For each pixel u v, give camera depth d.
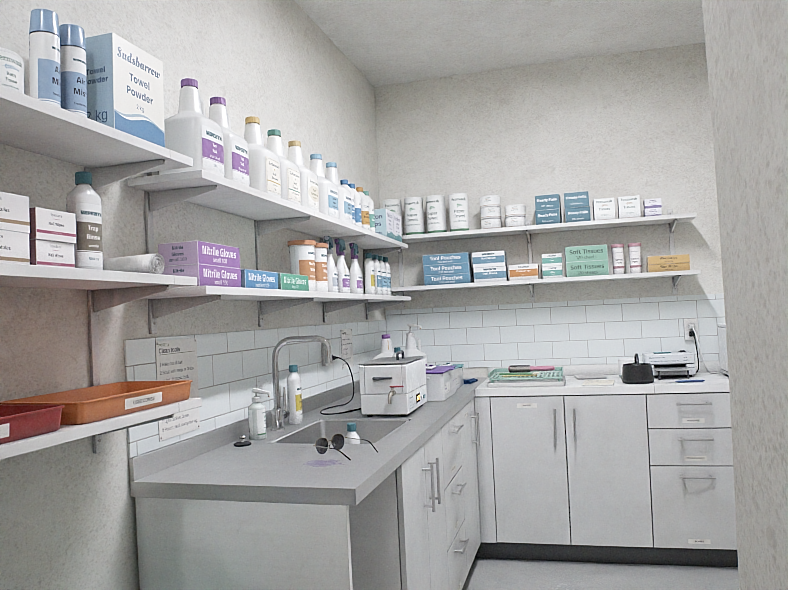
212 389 2.124
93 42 1.485
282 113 2.794
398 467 1.978
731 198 0.501
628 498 3.199
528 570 3.257
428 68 3.917
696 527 3.114
